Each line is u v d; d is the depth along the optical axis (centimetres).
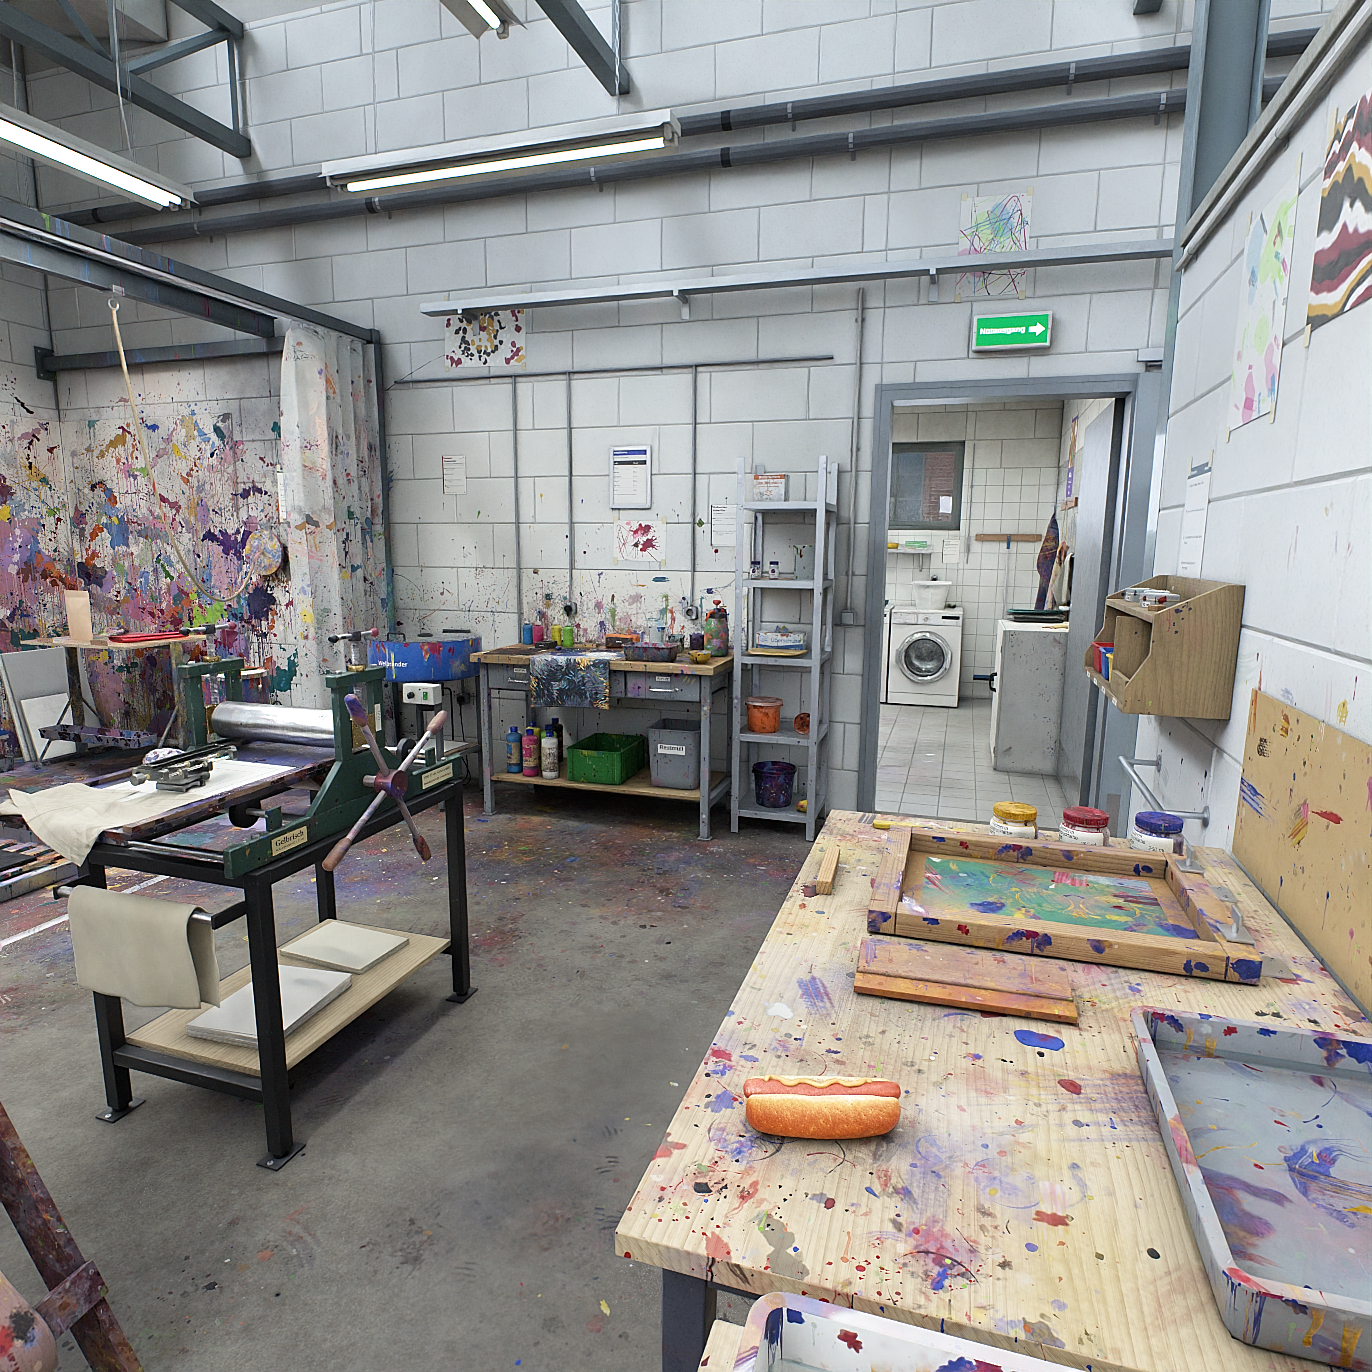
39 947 295.7
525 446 465.8
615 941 305.5
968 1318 61.9
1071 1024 100.5
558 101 429.9
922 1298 63.6
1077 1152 79.1
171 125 502.2
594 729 480.7
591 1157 197.5
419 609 503.6
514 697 493.0
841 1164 77.5
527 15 427.8
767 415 423.5
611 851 394.8
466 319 464.2
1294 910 127.0
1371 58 118.6
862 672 429.6
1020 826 158.1
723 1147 79.6
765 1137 81.0
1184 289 222.2
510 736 445.8
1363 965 105.0
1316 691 125.6
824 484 381.4
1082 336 376.0
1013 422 751.8
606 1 414.9
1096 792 403.6
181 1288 161.0
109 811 170.2
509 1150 199.5
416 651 433.1
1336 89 130.3
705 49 404.6
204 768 193.5
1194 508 199.3
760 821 439.5
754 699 422.7
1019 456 754.8
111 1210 179.6
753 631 441.7
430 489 488.0
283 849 192.4
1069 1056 94.2
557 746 438.5
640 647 406.1
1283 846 132.9
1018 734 535.4
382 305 478.6
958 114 376.7
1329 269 129.1
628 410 444.8
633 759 445.3
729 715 446.3
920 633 743.9
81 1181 187.6
